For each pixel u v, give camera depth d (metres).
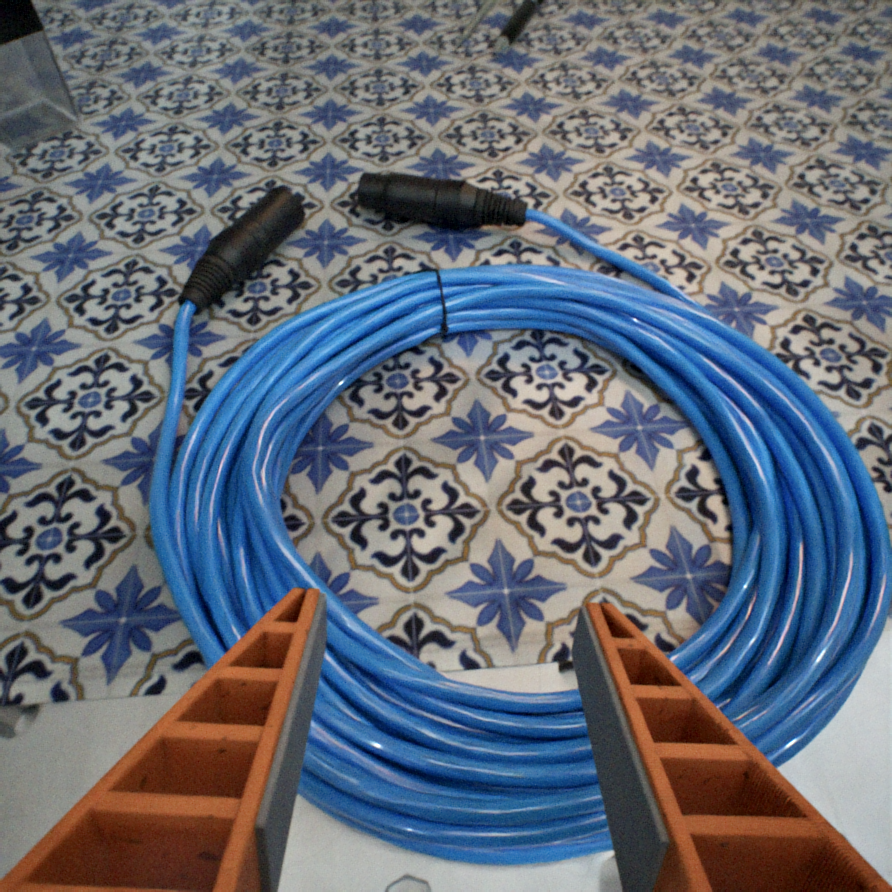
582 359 0.251
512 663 0.182
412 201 0.287
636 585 0.196
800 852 0.071
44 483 0.216
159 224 0.300
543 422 0.233
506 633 0.187
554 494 0.215
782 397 0.216
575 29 0.428
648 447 0.227
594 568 0.200
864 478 0.200
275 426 0.206
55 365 0.247
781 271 0.284
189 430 0.214
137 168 0.327
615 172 0.328
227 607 0.170
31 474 0.218
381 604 0.192
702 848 0.070
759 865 0.072
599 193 0.317
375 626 0.188
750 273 0.283
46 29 0.425
